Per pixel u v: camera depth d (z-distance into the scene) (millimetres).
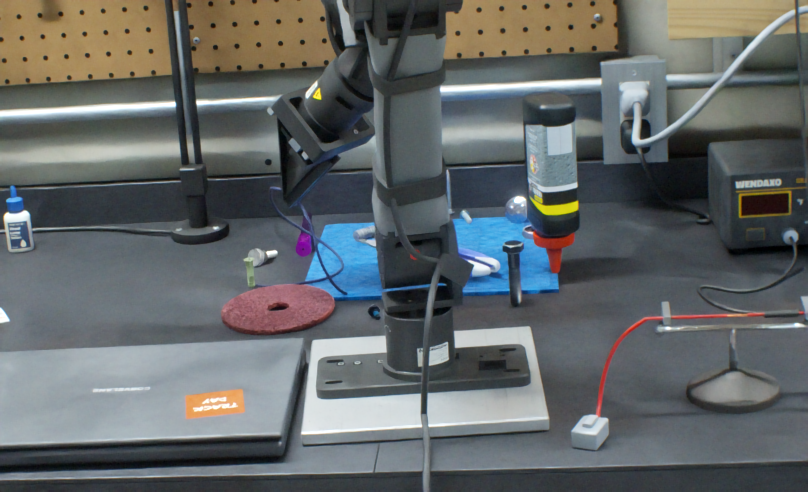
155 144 2050
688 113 1675
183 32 1922
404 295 1507
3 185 2092
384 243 1462
